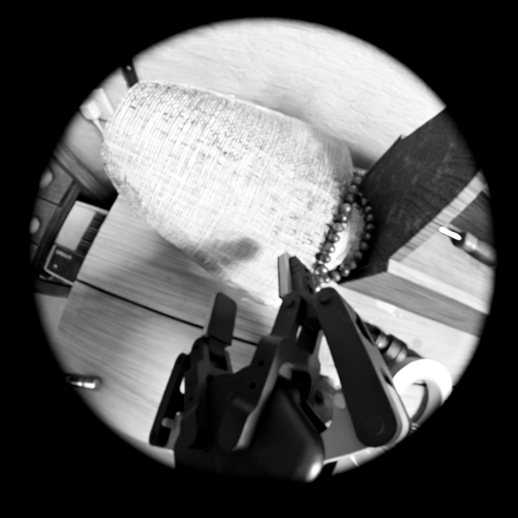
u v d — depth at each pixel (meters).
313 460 0.052
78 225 0.520
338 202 0.193
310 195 0.186
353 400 0.054
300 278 0.112
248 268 0.181
